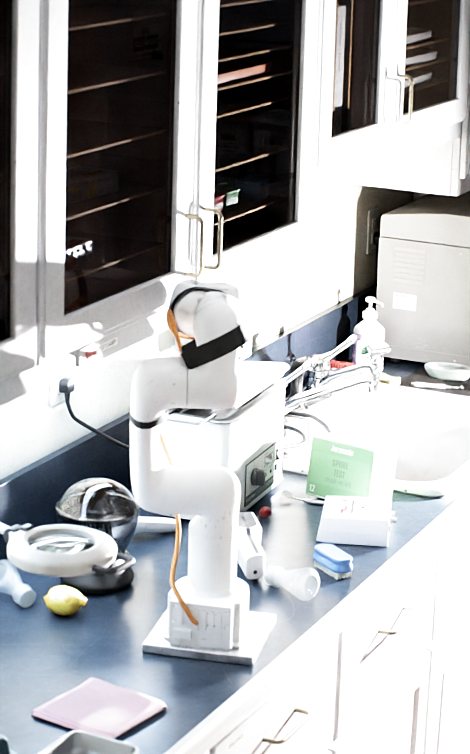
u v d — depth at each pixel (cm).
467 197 494.7
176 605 308.6
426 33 436.8
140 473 304.3
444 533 376.5
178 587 314.3
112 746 273.0
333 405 446.0
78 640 314.3
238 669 305.4
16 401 345.7
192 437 364.3
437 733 400.0
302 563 351.3
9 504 344.7
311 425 434.3
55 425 360.0
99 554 277.9
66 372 299.9
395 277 480.3
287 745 319.5
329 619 326.3
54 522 360.8
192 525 310.2
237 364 298.1
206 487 306.5
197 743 281.5
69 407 359.3
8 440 345.0
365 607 340.4
